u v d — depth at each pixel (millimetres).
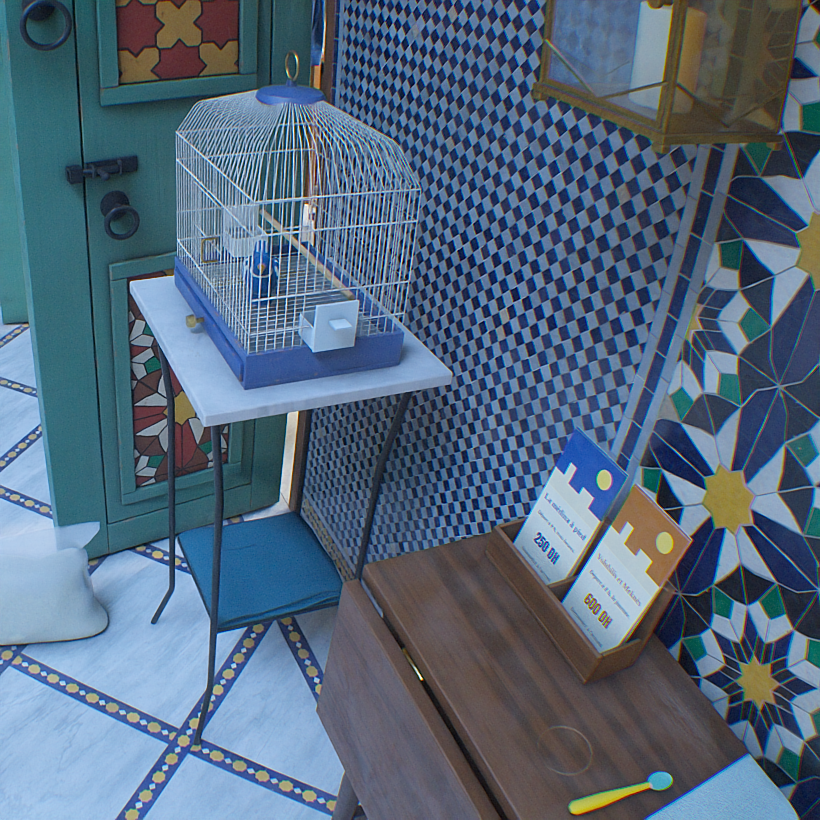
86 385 1752
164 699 1696
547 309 1028
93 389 1764
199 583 1548
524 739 766
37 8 1279
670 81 516
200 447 1972
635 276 852
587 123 874
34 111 1390
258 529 1655
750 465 719
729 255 706
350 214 1552
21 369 2815
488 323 1172
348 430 1739
